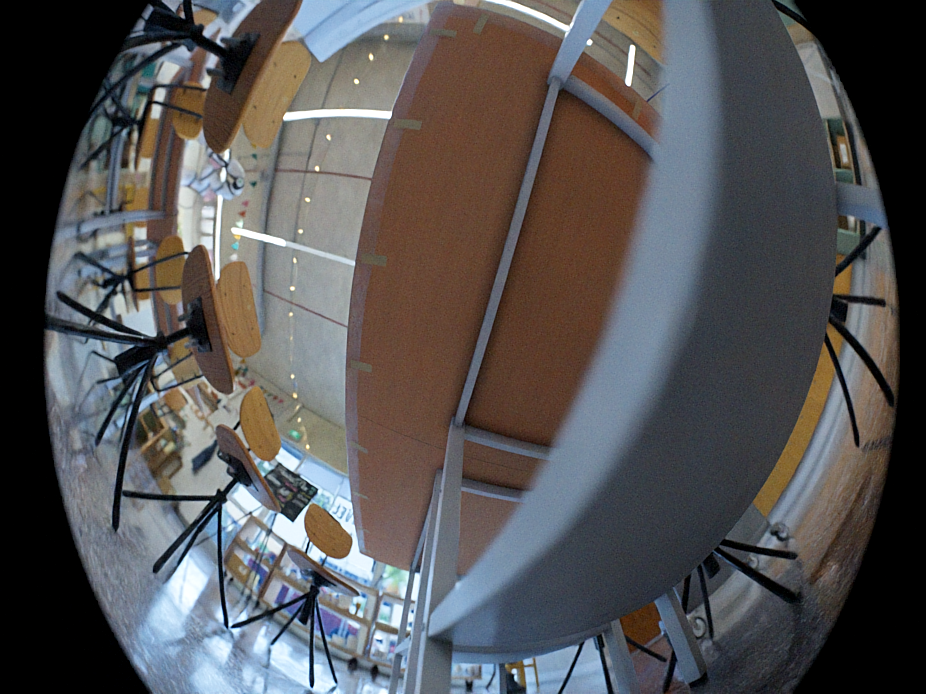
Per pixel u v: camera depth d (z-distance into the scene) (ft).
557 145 1.338
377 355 1.923
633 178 1.355
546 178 1.437
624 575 0.309
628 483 0.179
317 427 13.257
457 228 1.586
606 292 1.705
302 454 10.739
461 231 1.594
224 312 1.577
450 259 1.662
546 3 5.159
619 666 0.657
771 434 0.208
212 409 7.957
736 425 0.168
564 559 0.232
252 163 7.950
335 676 1.034
